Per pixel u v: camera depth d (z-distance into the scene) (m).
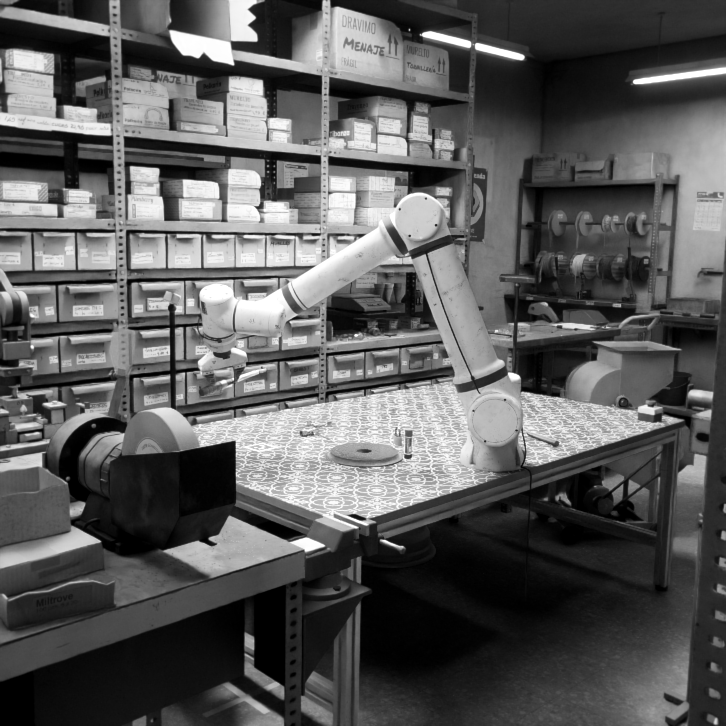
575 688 2.721
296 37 3.817
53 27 2.961
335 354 4.060
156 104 3.124
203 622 1.622
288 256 3.538
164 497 1.370
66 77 3.238
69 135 3.270
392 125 3.932
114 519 1.498
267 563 1.502
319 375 3.755
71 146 3.282
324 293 2.636
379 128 3.883
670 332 6.845
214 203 3.339
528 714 2.569
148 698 1.559
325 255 3.695
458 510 2.436
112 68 2.942
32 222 2.820
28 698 1.424
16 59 2.770
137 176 3.096
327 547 1.670
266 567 1.502
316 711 2.563
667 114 6.708
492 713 2.570
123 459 1.455
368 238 2.588
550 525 4.232
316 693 2.296
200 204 3.299
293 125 5.699
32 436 1.966
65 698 1.446
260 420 3.245
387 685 2.716
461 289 2.411
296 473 2.547
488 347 2.437
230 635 1.670
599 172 6.884
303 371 3.679
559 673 2.811
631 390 3.960
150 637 1.546
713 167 6.481
